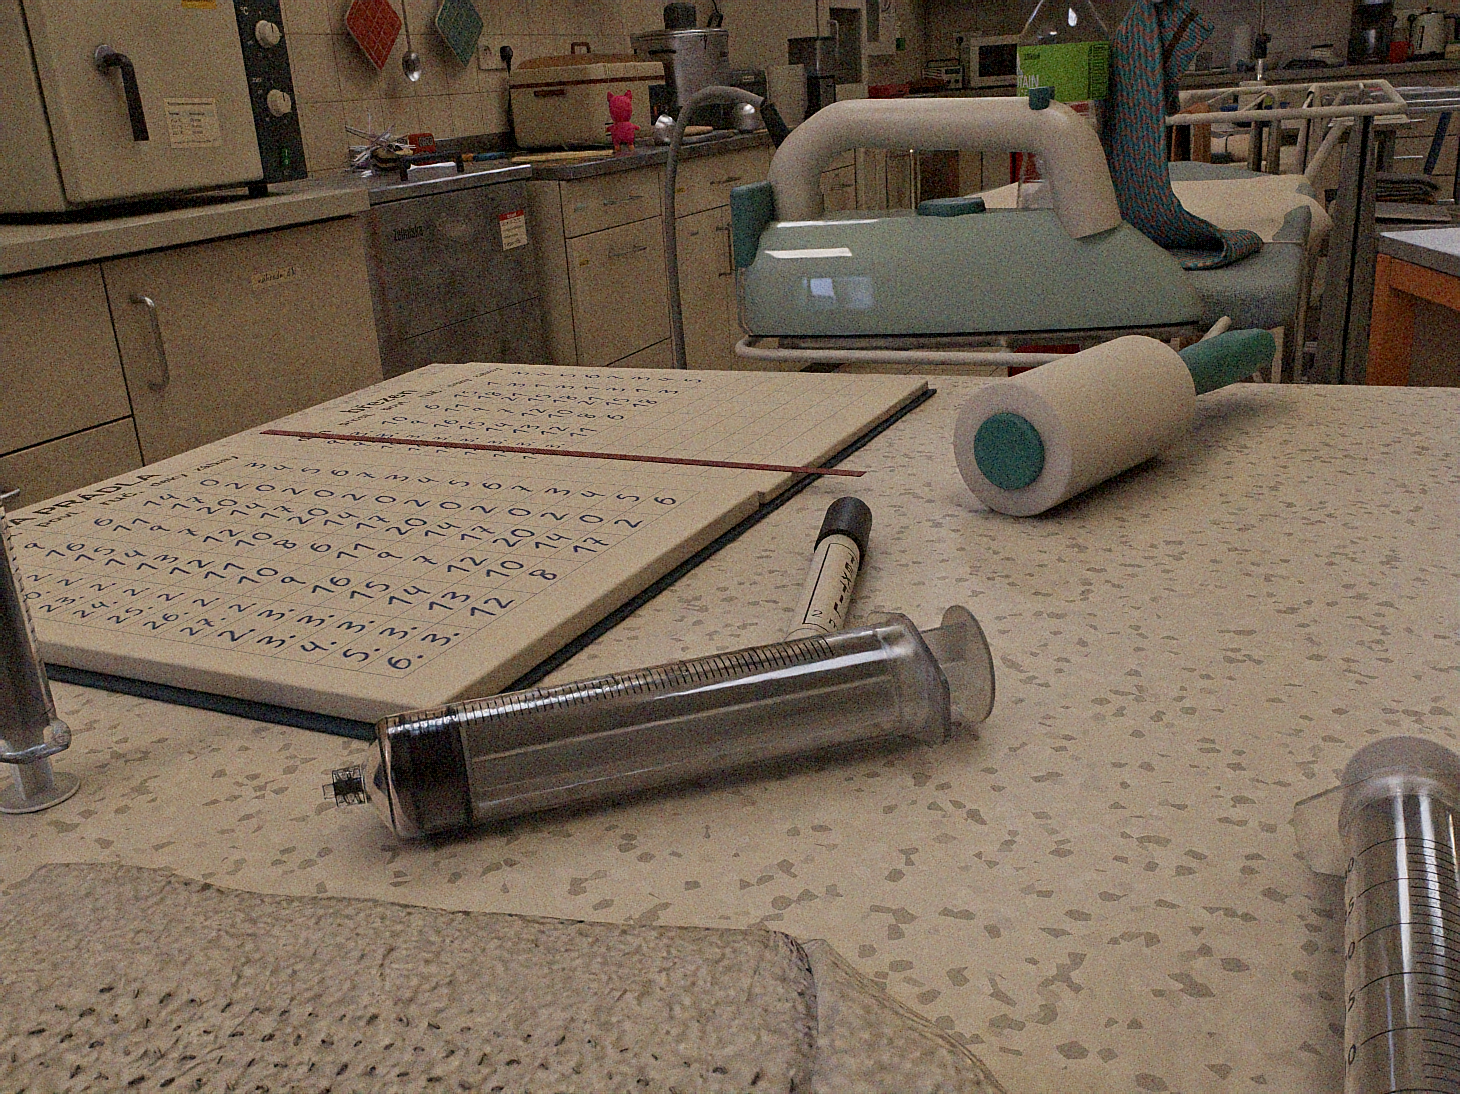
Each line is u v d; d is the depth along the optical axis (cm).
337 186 265.8
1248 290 85.2
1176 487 53.4
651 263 349.1
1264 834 29.7
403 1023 24.6
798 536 50.7
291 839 32.1
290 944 27.0
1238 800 31.0
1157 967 25.6
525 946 26.6
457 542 49.1
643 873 29.8
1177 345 503.0
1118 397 51.5
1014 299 80.8
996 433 50.3
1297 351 393.2
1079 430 49.2
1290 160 383.9
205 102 217.8
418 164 338.5
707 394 70.9
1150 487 53.7
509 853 30.9
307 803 33.7
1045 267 80.2
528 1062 23.6
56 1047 24.4
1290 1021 24.0
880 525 51.3
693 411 67.5
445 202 274.6
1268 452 57.2
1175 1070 23.0
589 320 321.7
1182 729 34.4
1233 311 85.5
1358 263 189.8
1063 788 32.0
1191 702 35.8
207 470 61.3
